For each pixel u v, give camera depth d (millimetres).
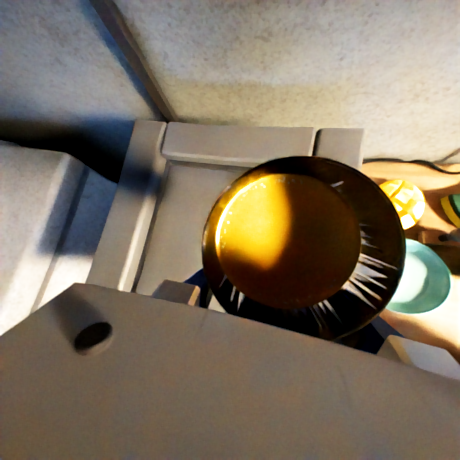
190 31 308
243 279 102
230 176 347
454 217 442
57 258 575
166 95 428
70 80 454
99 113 538
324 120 411
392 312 436
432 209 461
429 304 416
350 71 319
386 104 362
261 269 101
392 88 335
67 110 559
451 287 408
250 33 295
